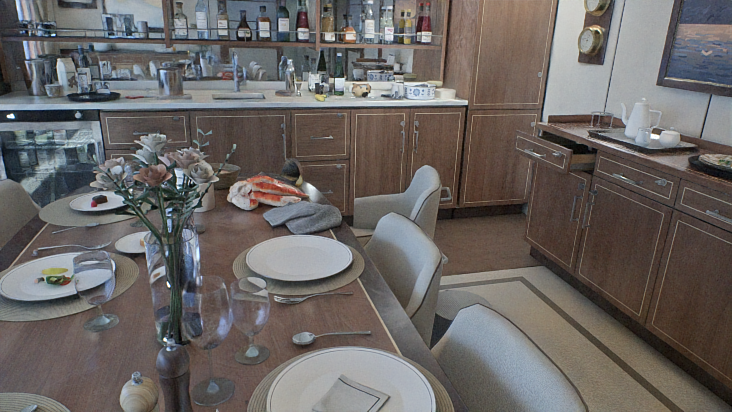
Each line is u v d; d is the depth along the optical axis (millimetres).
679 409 2079
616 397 2134
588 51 3244
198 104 3160
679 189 2201
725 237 2013
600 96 3263
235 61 3458
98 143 3099
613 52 3134
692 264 2163
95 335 1146
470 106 3680
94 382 1001
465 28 3650
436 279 1399
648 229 2376
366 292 1368
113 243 1605
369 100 3487
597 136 2763
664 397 2144
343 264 1474
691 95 2638
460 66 3761
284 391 968
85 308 1244
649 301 2397
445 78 4018
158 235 1064
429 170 2291
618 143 2630
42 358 1065
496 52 3597
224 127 3267
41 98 3119
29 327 1167
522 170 3977
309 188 2189
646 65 2901
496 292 2939
